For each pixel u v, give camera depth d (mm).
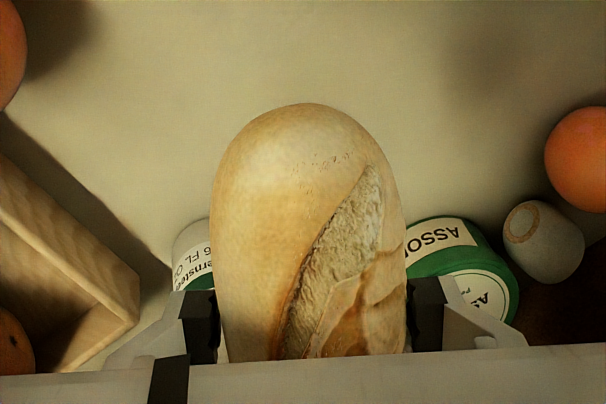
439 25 434
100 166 431
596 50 481
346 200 156
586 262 606
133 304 461
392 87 454
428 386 130
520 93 486
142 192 452
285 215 152
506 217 562
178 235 482
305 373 136
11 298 469
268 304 157
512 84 479
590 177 460
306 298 159
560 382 129
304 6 402
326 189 153
